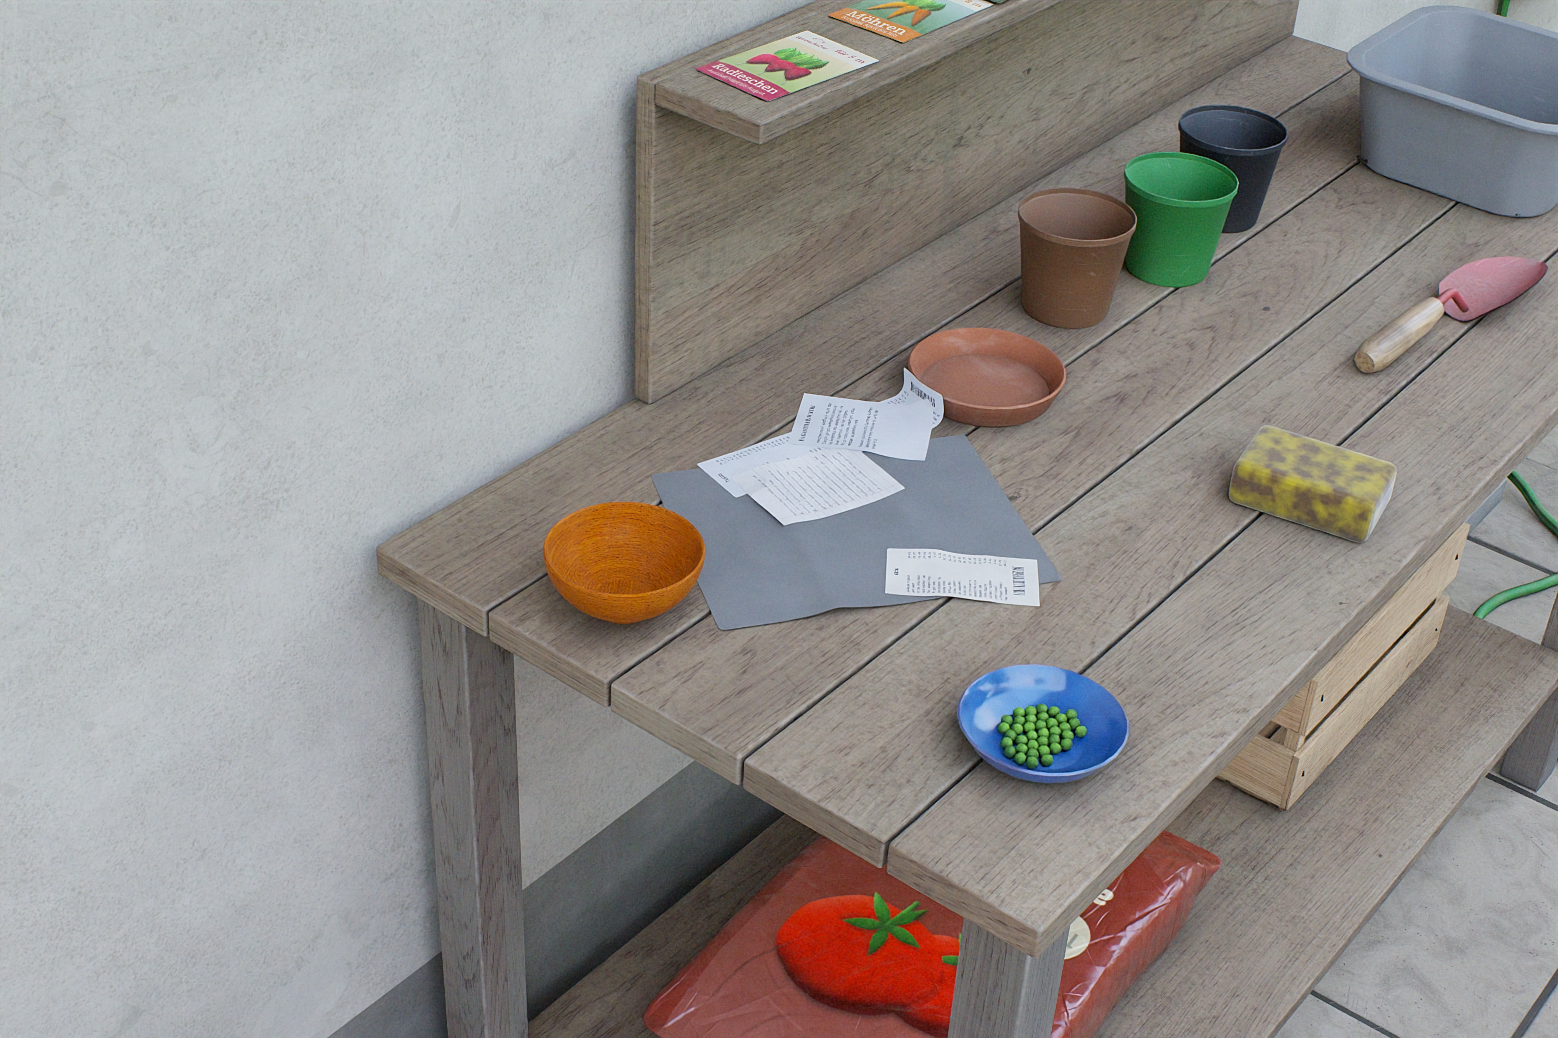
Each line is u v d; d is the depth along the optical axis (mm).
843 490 1731
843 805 1422
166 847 1618
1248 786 2384
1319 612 1624
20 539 1384
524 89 1600
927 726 1493
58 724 1477
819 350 1918
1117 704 1482
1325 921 2241
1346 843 2342
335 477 1605
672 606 1549
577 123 1665
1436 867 2637
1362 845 2340
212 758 1620
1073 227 2007
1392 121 2229
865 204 1975
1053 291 1947
